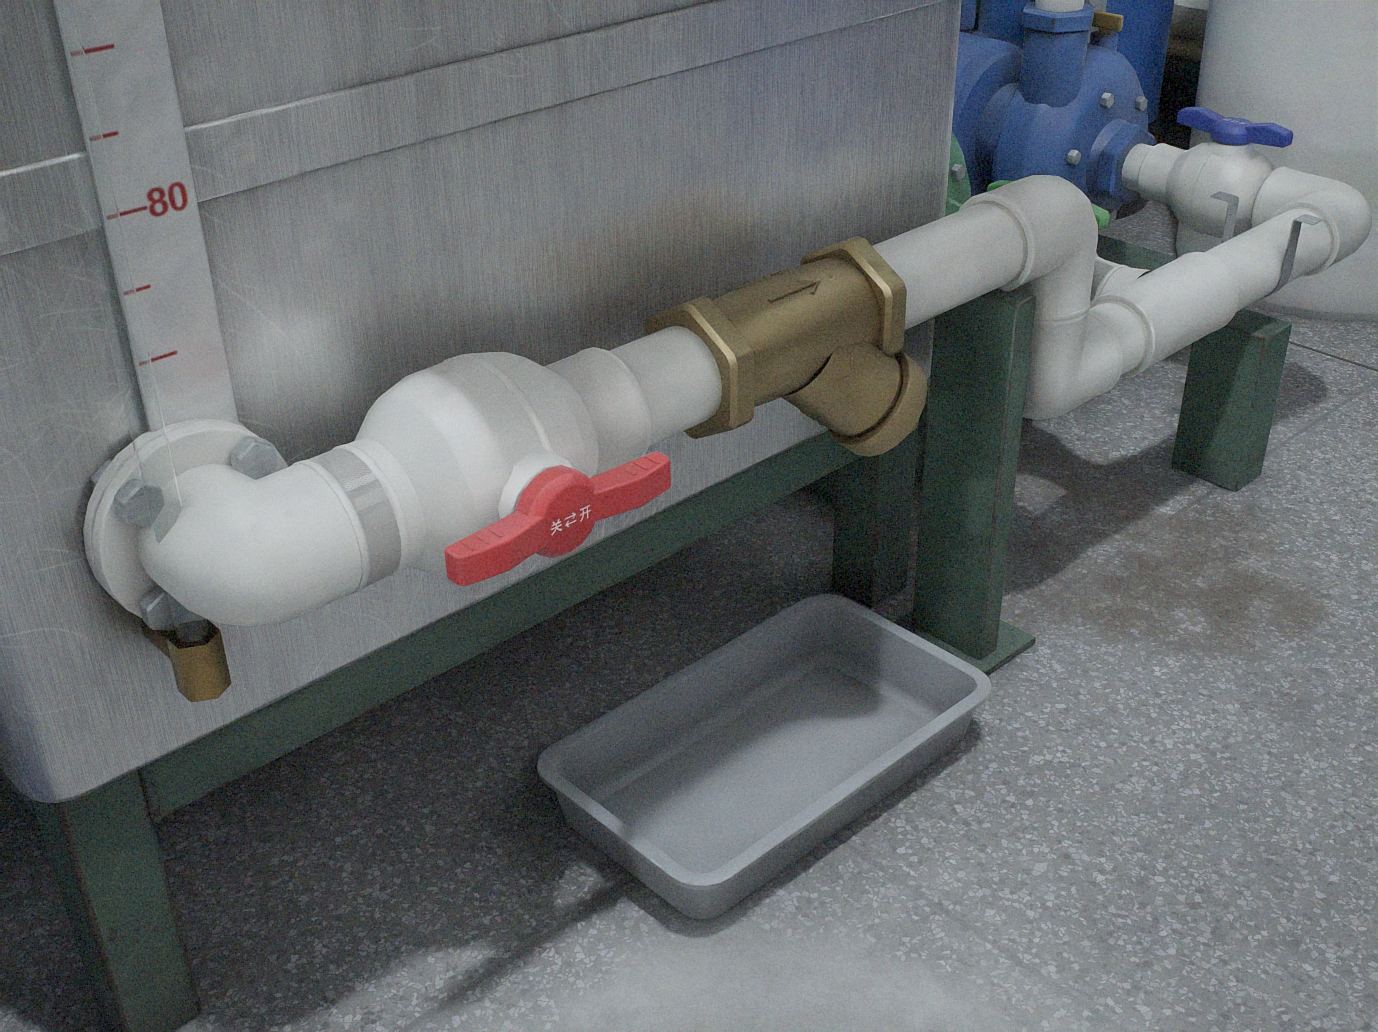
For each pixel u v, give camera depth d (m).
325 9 0.618
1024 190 0.904
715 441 0.889
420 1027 0.785
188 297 0.615
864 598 1.096
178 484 0.623
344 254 0.667
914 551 1.160
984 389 0.941
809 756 0.956
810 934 0.835
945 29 0.892
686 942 0.832
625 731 0.933
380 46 0.641
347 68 0.634
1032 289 0.940
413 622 0.778
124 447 0.629
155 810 0.720
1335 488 1.232
